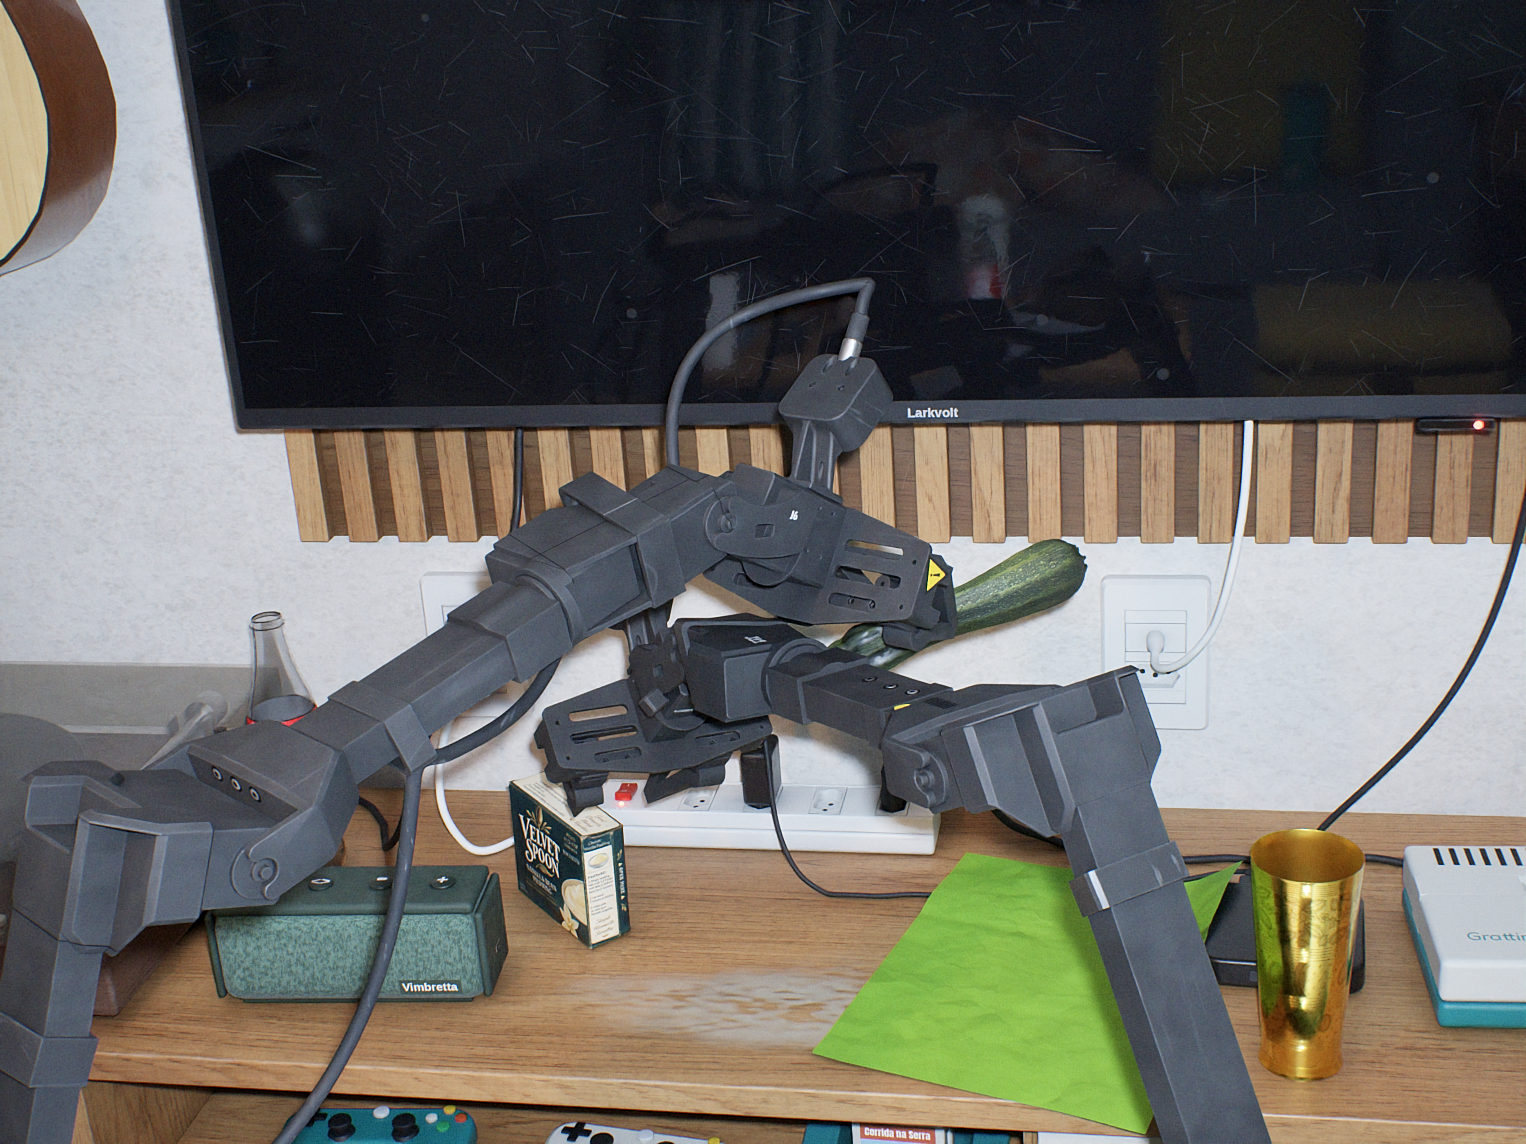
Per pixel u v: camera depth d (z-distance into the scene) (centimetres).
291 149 134.6
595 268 133.9
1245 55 121.9
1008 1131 145.3
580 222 132.9
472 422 139.4
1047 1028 132.2
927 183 128.0
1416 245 124.1
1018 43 124.0
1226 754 157.8
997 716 90.5
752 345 133.9
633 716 131.1
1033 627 156.8
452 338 137.4
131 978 139.8
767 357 134.0
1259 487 147.0
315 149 134.3
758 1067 130.4
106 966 136.8
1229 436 146.1
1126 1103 124.4
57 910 82.4
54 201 142.5
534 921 149.0
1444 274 124.5
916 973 139.0
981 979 137.9
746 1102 129.0
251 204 136.5
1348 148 122.8
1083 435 148.0
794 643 113.9
